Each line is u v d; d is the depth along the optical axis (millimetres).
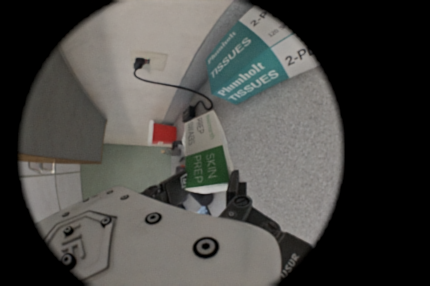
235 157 184
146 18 72
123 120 631
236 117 181
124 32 95
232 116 192
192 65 224
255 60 63
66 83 124
